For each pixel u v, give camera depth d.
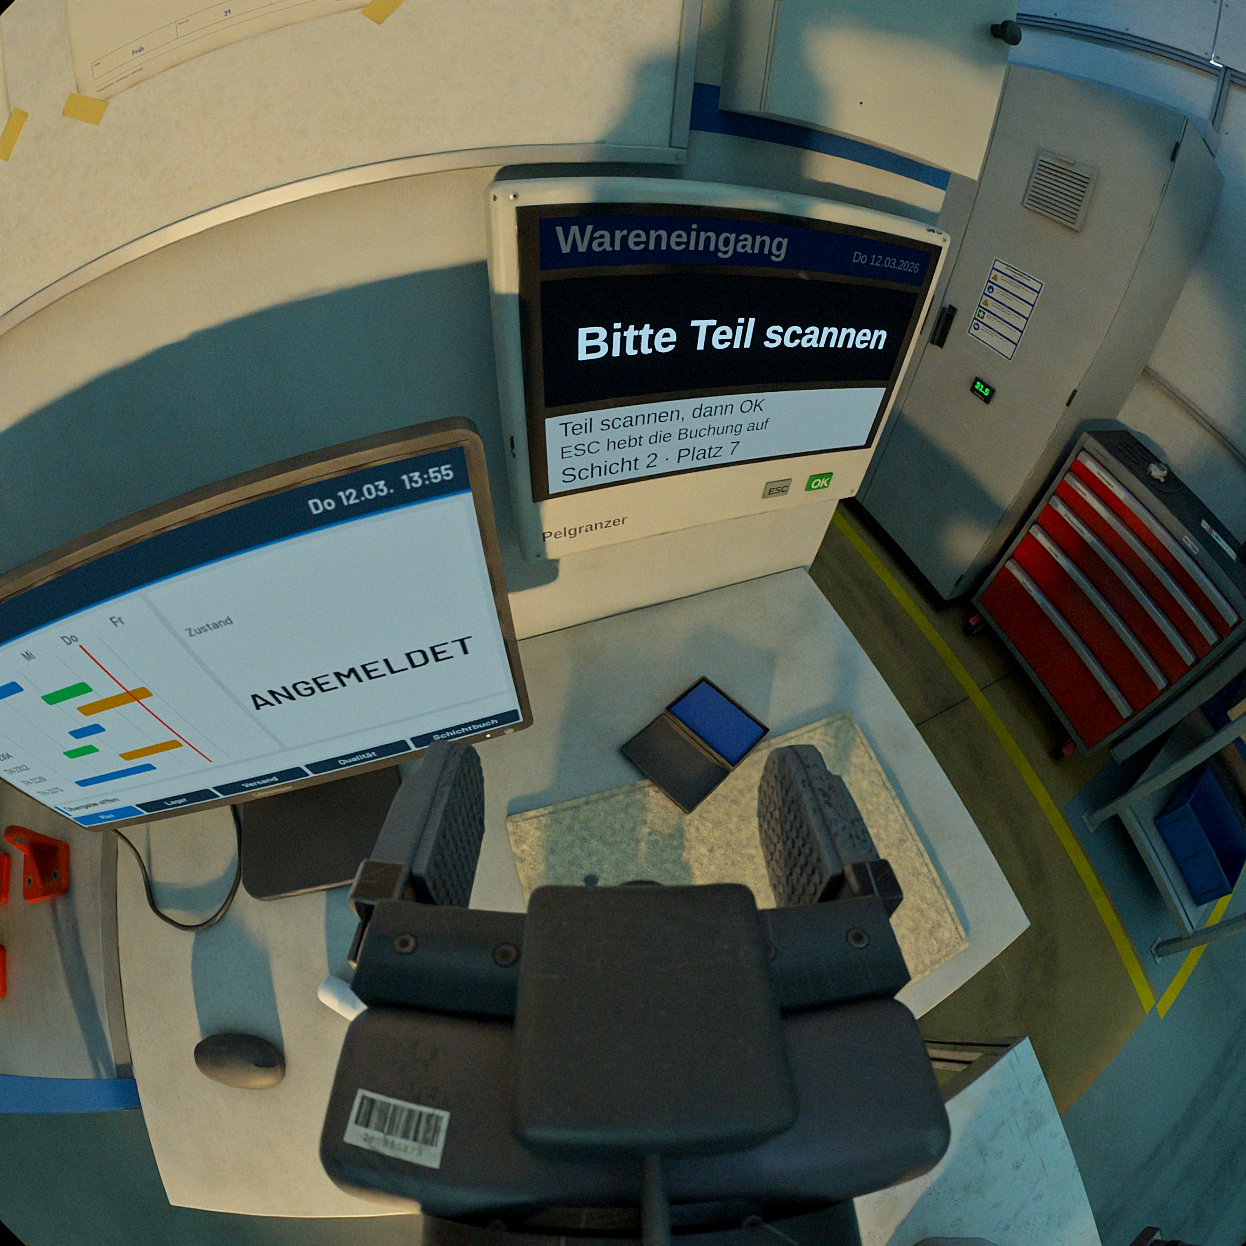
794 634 0.716
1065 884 1.239
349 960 0.077
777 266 0.340
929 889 0.491
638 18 0.195
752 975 0.053
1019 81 0.728
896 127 0.253
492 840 0.517
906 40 0.192
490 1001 0.066
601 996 0.051
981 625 1.812
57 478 0.261
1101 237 0.808
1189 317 0.902
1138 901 1.158
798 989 0.069
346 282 0.290
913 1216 0.266
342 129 0.199
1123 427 1.314
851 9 0.173
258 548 0.231
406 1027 0.059
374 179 0.232
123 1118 0.555
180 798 0.359
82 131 0.102
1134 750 1.440
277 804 0.493
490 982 0.069
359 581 0.277
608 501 0.477
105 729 0.262
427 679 0.370
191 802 0.370
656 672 0.664
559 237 0.277
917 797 0.568
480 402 0.412
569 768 0.576
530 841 0.516
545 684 0.643
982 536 1.609
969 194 1.125
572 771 0.574
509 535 0.541
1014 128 0.849
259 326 0.282
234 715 0.313
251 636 0.270
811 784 0.121
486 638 0.360
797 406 0.462
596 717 0.619
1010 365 1.282
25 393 0.200
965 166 0.286
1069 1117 0.736
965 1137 0.323
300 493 0.220
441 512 0.266
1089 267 0.888
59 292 0.165
